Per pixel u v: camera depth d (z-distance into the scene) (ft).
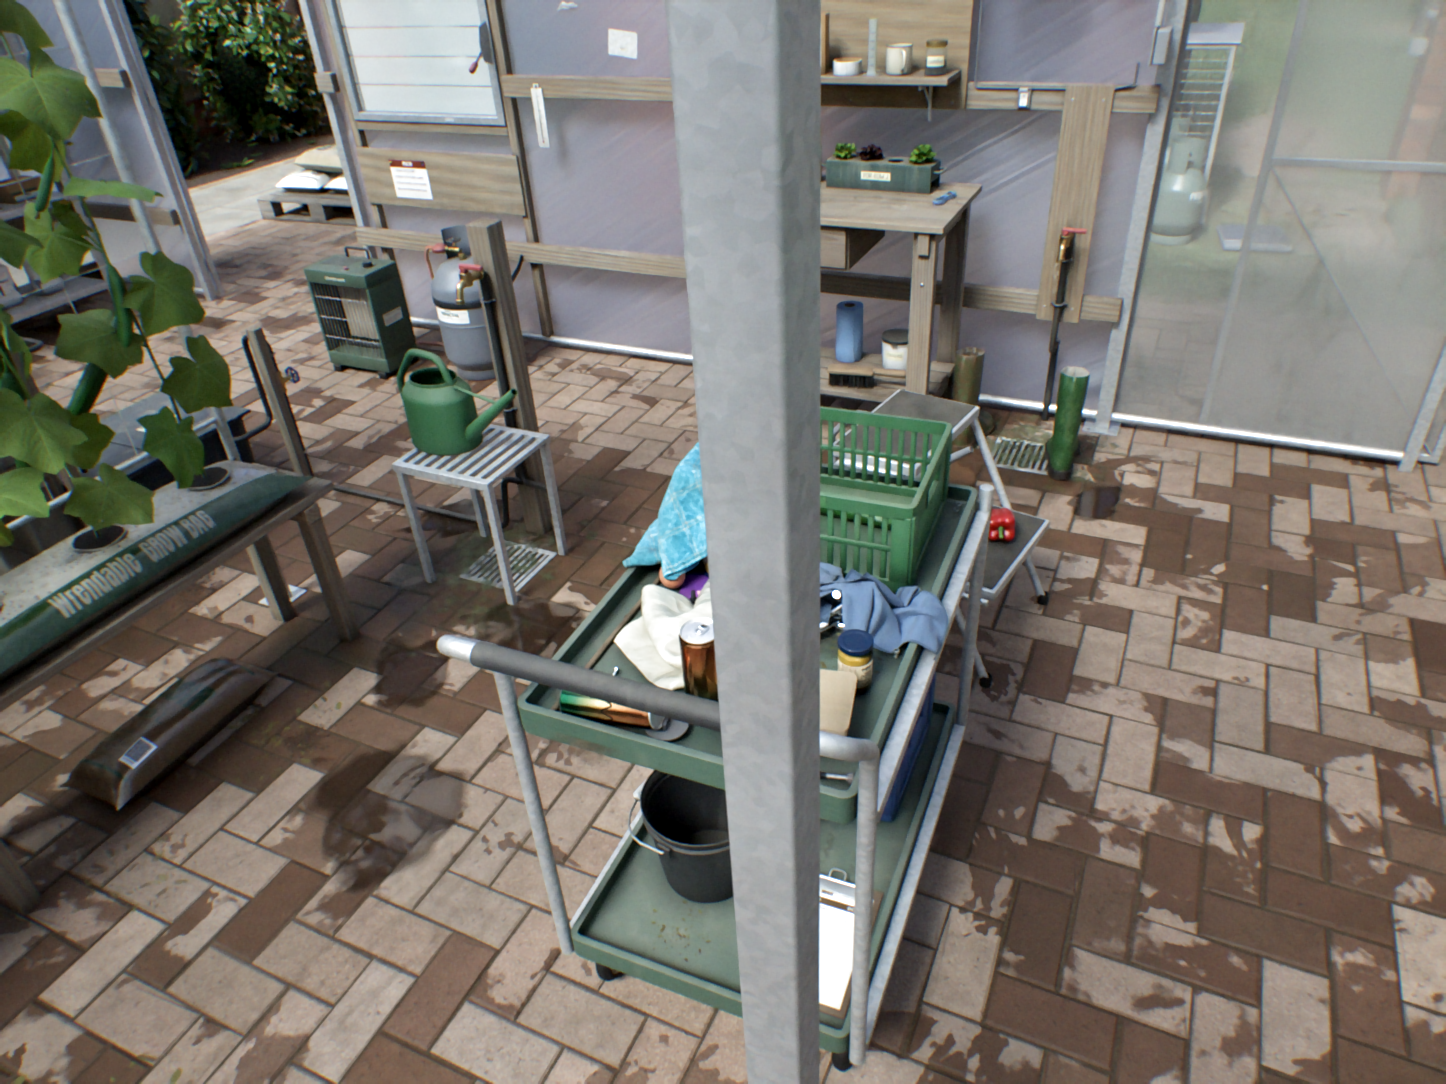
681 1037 5.665
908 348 10.143
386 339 13.658
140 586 6.972
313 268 13.452
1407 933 5.959
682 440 11.867
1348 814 6.717
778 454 1.572
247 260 19.224
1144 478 10.540
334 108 13.878
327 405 13.293
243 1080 5.596
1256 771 7.080
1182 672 8.002
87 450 7.044
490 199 13.475
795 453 1.601
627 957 5.326
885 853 5.921
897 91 10.353
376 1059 5.656
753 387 1.525
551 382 13.526
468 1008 5.886
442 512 10.648
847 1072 5.448
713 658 4.239
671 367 13.750
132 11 24.493
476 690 8.278
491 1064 5.595
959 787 7.106
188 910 6.591
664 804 5.870
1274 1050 5.421
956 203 9.899
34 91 6.108
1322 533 9.511
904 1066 5.457
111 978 6.190
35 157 6.569
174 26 28.883
